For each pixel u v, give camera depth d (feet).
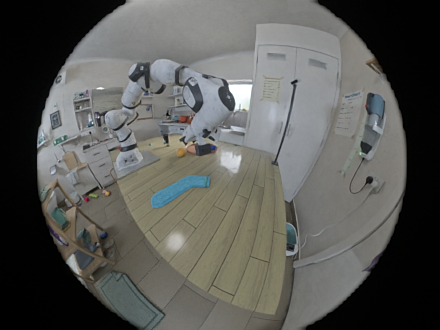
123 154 1.395
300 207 2.811
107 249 1.042
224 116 0.747
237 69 4.035
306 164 2.878
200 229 0.803
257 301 0.234
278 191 1.372
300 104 2.220
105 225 1.636
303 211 2.511
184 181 1.393
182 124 5.099
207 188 1.362
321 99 1.756
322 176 2.102
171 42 2.268
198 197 1.188
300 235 2.032
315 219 1.748
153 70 0.767
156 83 1.034
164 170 1.647
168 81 0.862
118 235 1.625
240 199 1.215
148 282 0.892
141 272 1.045
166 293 0.807
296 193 3.506
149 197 1.038
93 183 2.469
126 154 1.438
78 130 1.463
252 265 0.508
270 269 0.454
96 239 0.869
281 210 1.035
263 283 0.358
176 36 1.945
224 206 1.097
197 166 1.898
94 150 2.284
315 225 1.634
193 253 0.583
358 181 0.771
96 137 2.708
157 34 1.497
